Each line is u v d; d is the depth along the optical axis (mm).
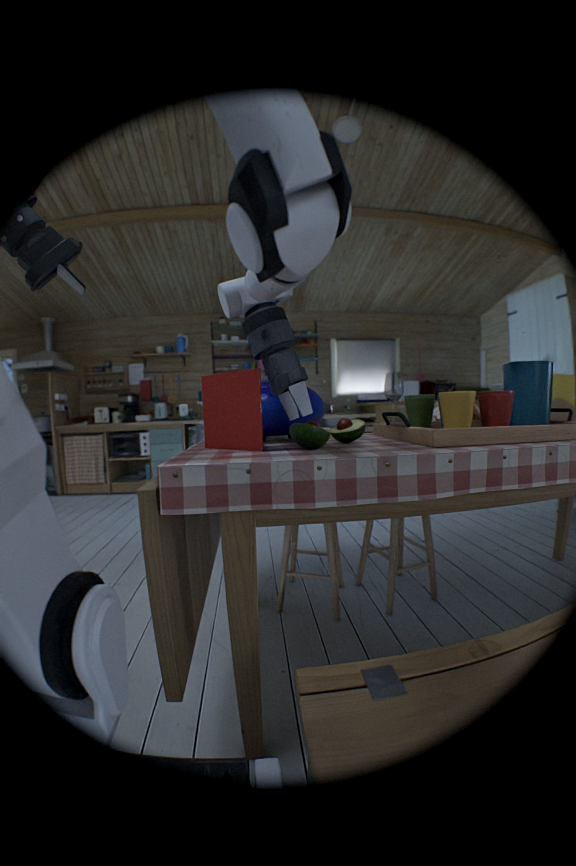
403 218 2324
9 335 3541
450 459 497
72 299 3179
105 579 1486
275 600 1309
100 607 302
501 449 507
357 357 3844
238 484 478
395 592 1313
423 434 584
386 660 421
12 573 227
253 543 553
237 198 284
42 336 3579
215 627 1137
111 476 3315
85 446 3220
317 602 1281
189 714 750
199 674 902
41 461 260
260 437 587
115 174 1859
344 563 1612
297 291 3392
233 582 558
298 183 263
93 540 1985
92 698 271
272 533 2061
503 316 3531
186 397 3778
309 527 2143
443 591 1281
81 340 3624
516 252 2694
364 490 492
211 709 770
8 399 199
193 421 3229
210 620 1180
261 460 481
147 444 3309
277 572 1550
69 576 308
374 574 1481
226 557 552
